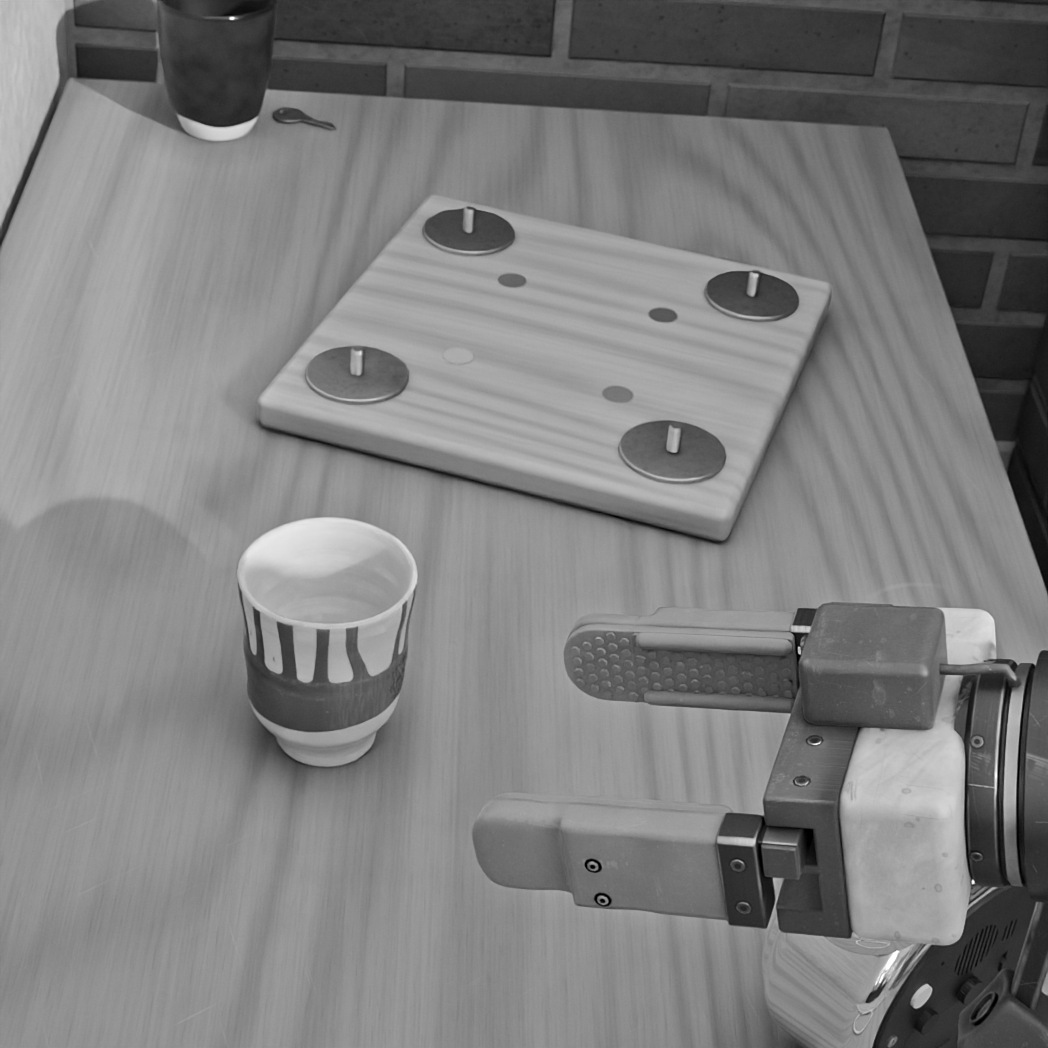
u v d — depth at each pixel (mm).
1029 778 539
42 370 1217
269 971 862
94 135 1467
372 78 1601
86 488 1126
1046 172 1660
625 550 1116
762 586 1099
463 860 922
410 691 1011
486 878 914
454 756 976
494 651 1040
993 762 546
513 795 578
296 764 963
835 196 1474
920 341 1319
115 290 1297
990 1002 600
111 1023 834
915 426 1237
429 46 1586
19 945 864
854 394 1261
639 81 1606
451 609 1065
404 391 1187
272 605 963
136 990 849
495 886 910
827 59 1597
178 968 860
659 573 1102
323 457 1166
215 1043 830
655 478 1132
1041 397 1742
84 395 1199
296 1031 838
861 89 1615
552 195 1444
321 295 1311
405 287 1283
